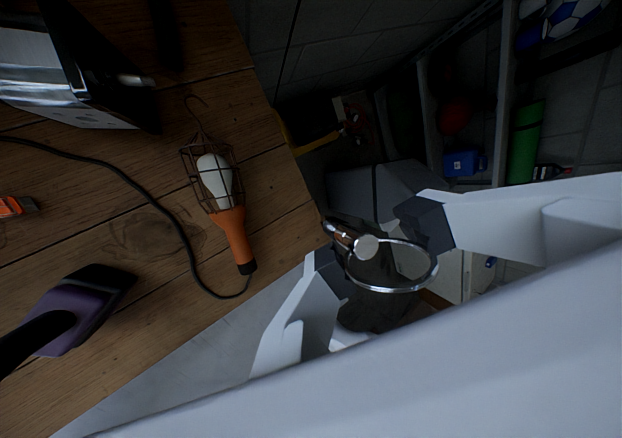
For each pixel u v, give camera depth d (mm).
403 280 2365
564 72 806
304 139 747
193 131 267
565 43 766
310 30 460
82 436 408
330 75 820
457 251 1224
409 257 1774
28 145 192
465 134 1290
